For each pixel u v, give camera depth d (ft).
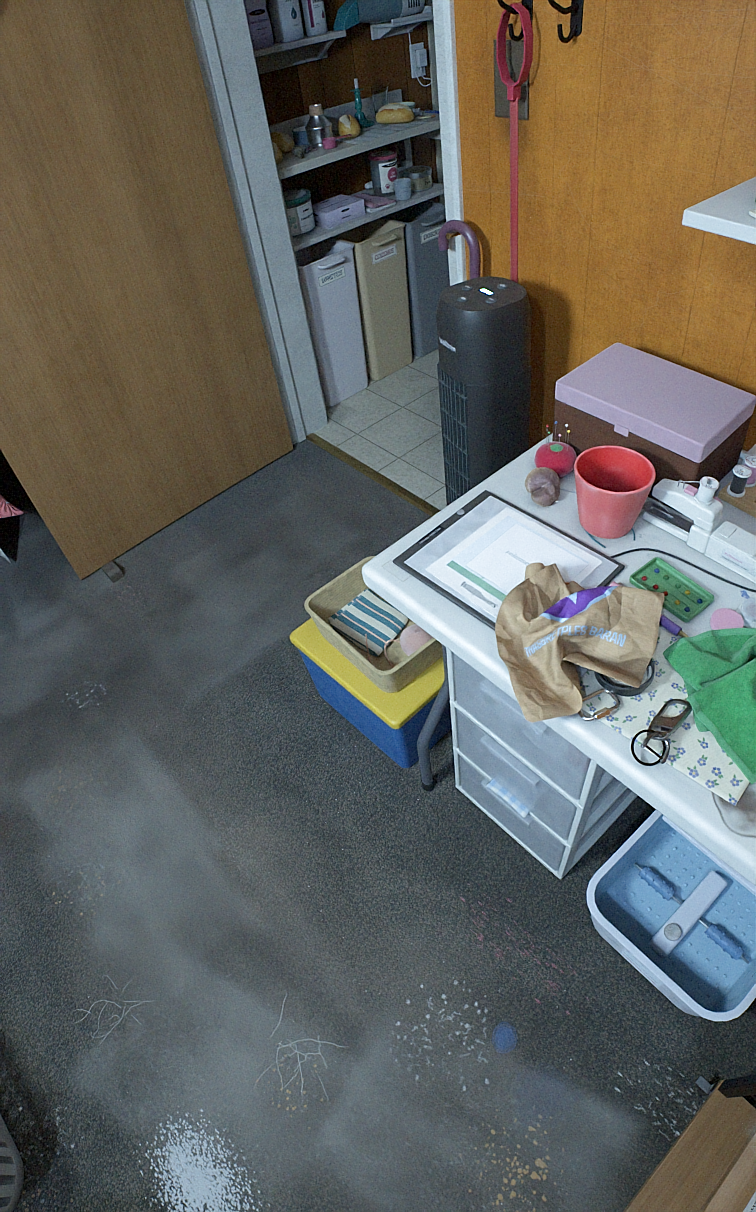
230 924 4.419
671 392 3.062
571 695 2.510
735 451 3.152
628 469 3.003
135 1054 3.891
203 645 6.096
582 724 2.442
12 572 7.101
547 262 3.688
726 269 2.917
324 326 7.654
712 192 2.744
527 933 4.183
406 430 7.941
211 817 4.969
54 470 5.976
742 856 2.057
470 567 2.981
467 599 2.869
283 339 7.093
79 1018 4.057
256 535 7.002
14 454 5.624
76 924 4.492
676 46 2.472
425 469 7.410
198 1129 3.584
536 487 3.182
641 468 2.935
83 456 6.109
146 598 6.579
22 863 4.836
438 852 4.619
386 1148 3.447
